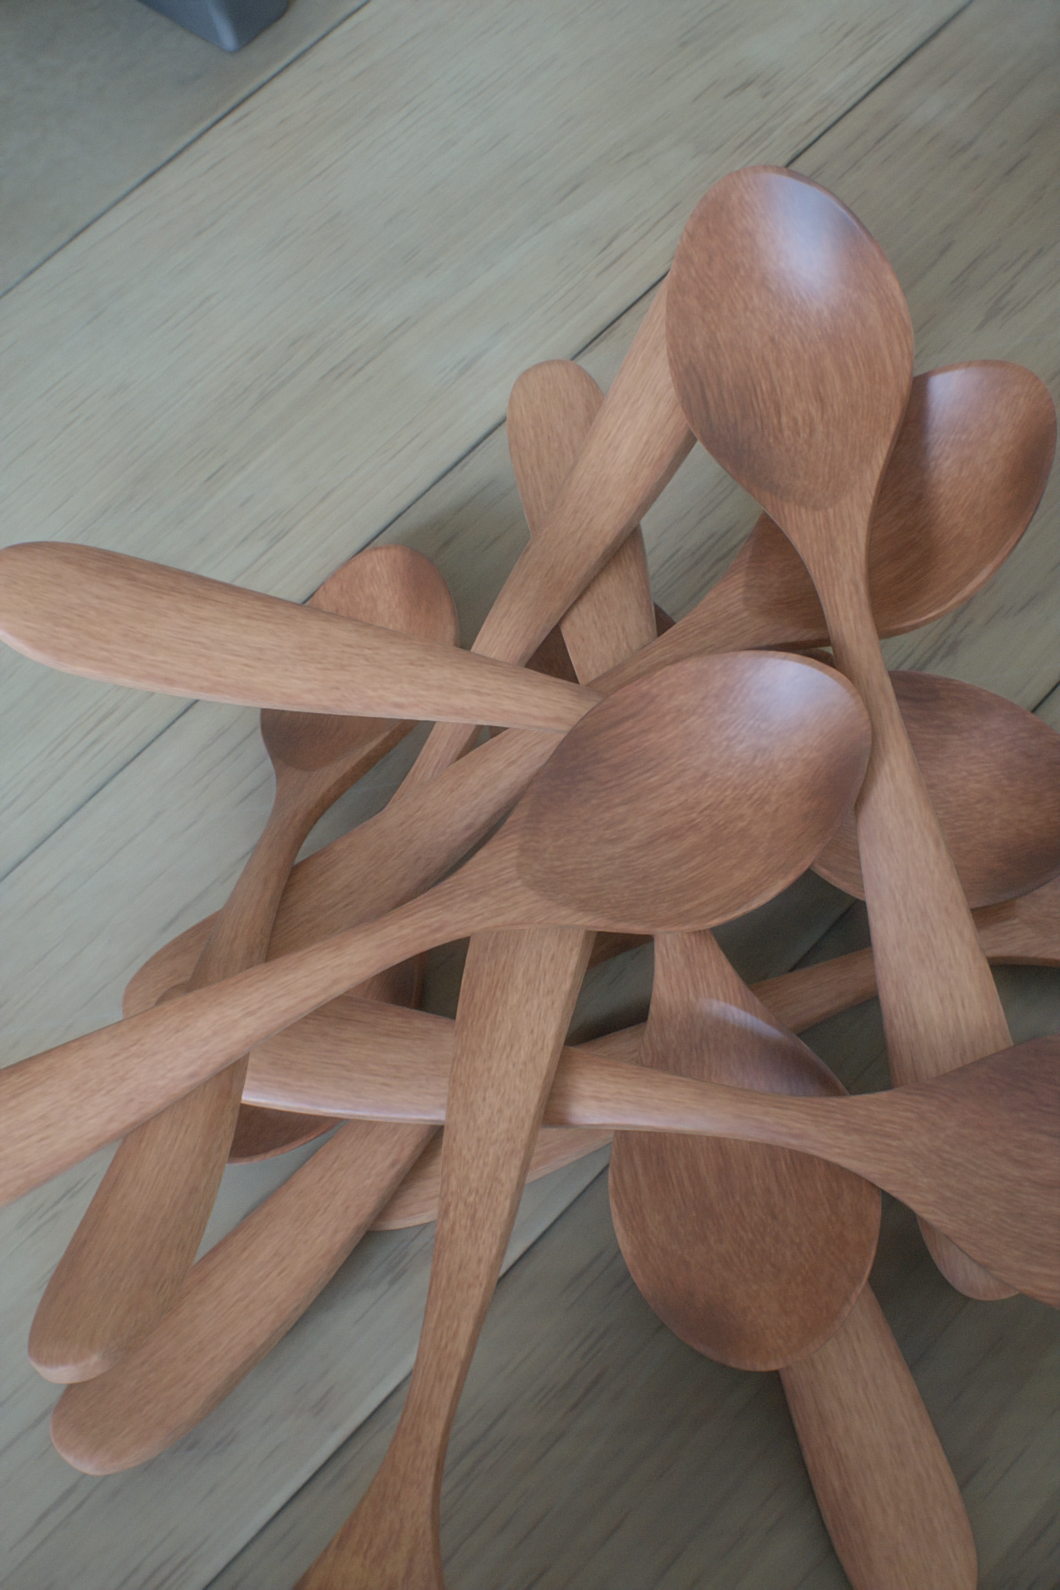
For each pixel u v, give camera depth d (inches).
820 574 14.22
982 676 16.19
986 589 16.61
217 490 18.82
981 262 18.45
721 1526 13.24
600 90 20.67
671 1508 13.36
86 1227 12.93
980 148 19.20
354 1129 14.53
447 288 19.60
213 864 16.66
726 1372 13.76
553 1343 14.09
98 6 23.00
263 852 15.02
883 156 19.38
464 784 14.74
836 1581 12.93
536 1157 14.58
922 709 15.03
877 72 20.05
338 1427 14.06
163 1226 12.67
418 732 16.95
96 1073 13.39
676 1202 13.62
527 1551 13.39
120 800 17.17
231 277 20.27
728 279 14.99
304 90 21.56
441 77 21.25
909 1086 13.07
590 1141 14.58
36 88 22.43
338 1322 14.46
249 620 14.12
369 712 14.13
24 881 16.93
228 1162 14.85
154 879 16.70
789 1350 12.56
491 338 19.15
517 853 13.77
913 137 19.44
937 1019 13.51
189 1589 13.67
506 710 14.14
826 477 14.57
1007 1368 13.41
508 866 13.73
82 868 16.89
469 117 20.83
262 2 21.82
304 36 21.98
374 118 21.11
